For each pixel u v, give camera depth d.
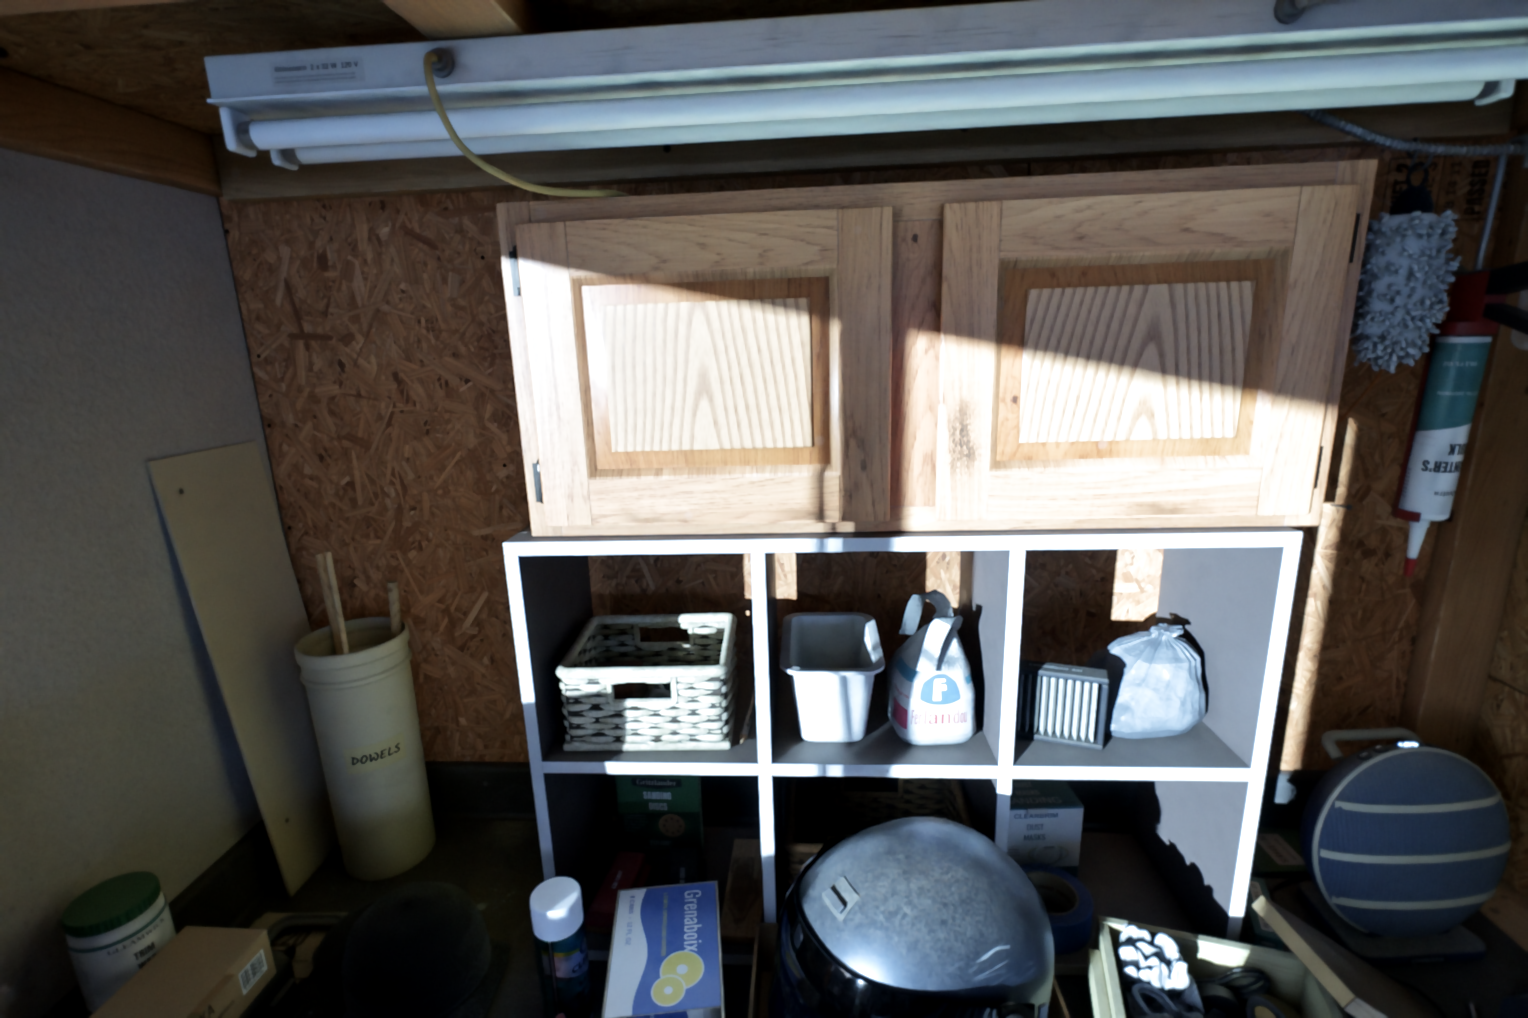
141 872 0.883
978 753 0.922
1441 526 1.094
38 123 0.816
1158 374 0.769
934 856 0.767
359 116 0.690
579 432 0.827
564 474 0.840
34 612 0.839
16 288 0.825
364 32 0.730
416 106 0.711
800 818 1.179
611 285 0.795
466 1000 0.924
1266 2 0.607
